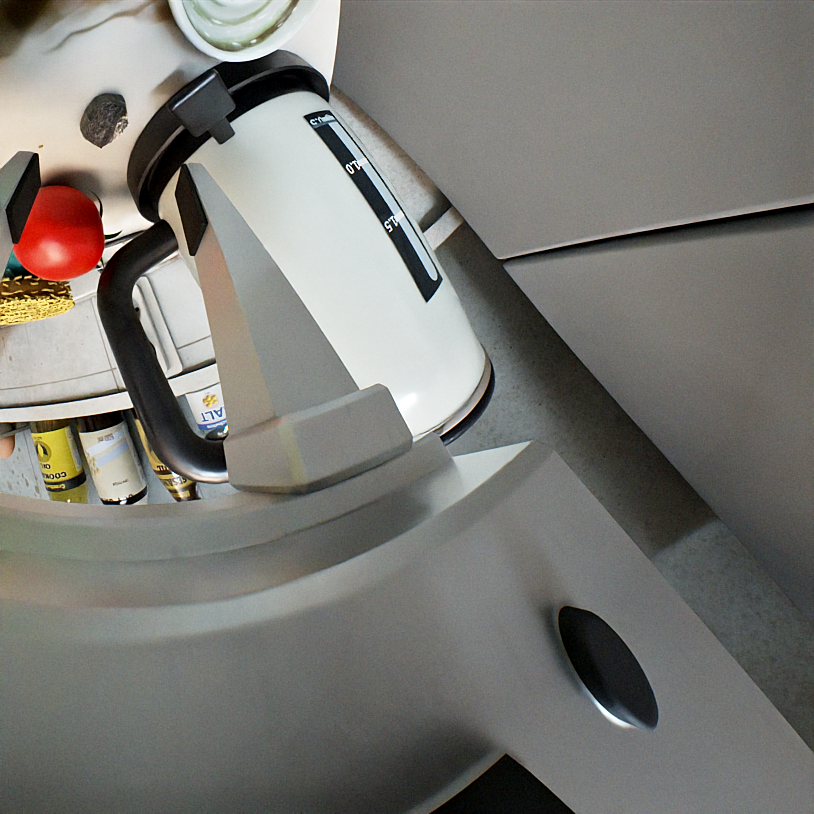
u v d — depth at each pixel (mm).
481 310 149
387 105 205
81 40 120
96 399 242
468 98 109
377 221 90
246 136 134
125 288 152
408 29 139
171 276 297
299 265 98
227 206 78
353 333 73
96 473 205
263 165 123
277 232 109
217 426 198
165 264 303
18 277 215
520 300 122
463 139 124
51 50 119
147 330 259
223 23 121
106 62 133
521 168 79
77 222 152
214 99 113
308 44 163
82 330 306
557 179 57
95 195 197
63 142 163
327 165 110
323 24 153
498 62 78
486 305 147
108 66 135
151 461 202
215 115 120
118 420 260
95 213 167
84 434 244
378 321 70
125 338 129
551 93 53
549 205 63
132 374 116
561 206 55
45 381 284
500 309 134
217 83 106
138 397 108
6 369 315
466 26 90
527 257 80
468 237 197
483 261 172
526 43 58
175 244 167
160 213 184
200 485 201
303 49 165
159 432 92
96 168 189
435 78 133
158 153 159
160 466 192
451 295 64
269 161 123
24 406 271
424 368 51
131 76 143
